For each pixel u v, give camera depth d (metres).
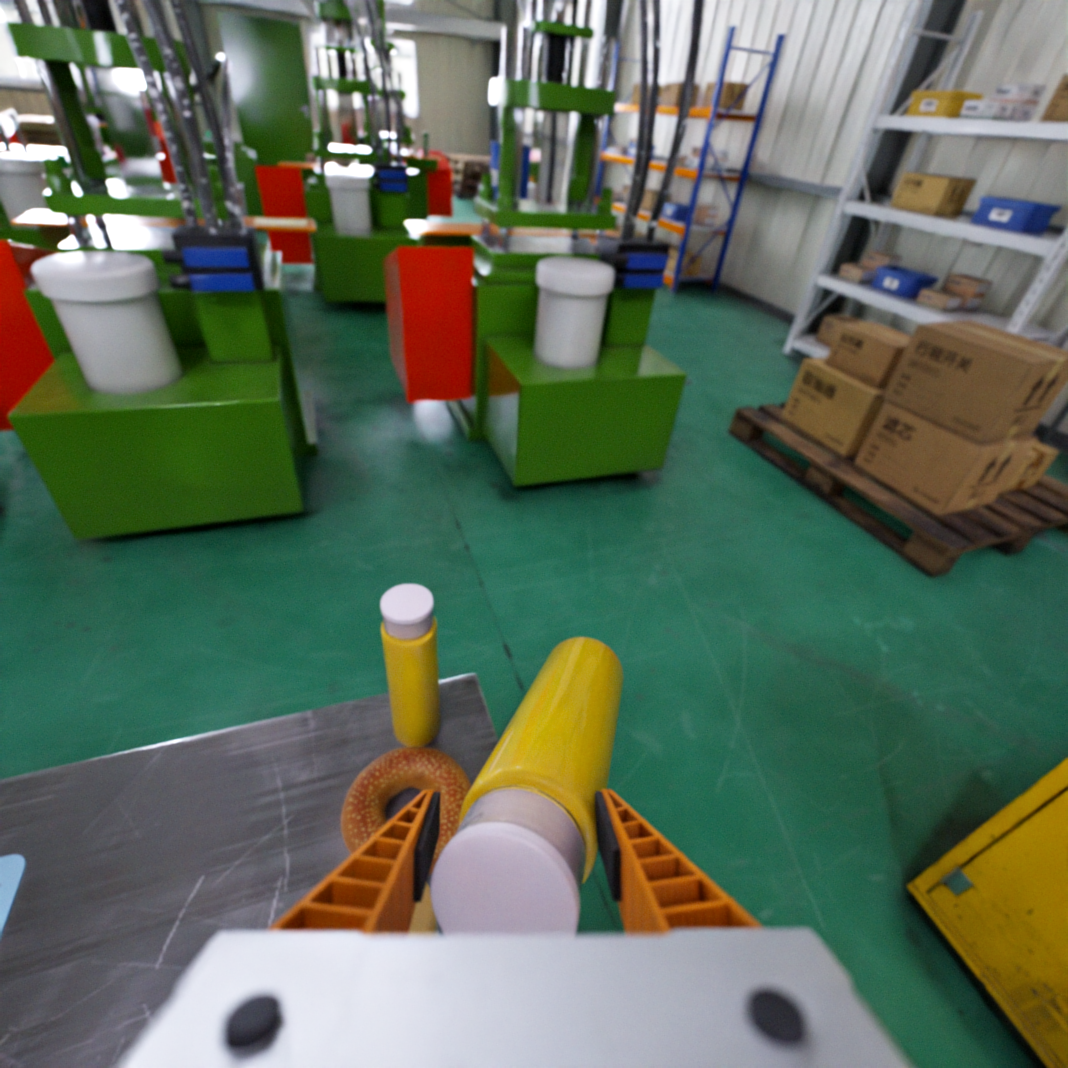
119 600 1.662
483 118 10.448
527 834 0.137
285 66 9.150
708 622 1.778
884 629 1.814
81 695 1.400
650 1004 0.062
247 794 0.454
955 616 1.891
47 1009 0.341
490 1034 0.058
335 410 2.771
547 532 2.095
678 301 5.026
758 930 0.090
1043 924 0.898
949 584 2.029
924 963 1.077
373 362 3.312
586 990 0.064
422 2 9.210
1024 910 0.923
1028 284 3.170
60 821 0.427
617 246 2.092
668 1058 0.055
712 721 1.481
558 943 0.071
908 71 3.433
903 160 3.713
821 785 1.358
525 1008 0.061
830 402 2.491
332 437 2.550
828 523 2.292
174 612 1.641
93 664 1.476
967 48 3.121
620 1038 0.058
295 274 4.765
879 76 3.783
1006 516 2.176
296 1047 0.056
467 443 2.603
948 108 2.940
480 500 2.232
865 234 4.004
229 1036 0.056
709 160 4.808
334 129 9.831
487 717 0.529
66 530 1.896
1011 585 2.052
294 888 0.403
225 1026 0.057
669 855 0.123
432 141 10.405
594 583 1.885
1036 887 0.900
